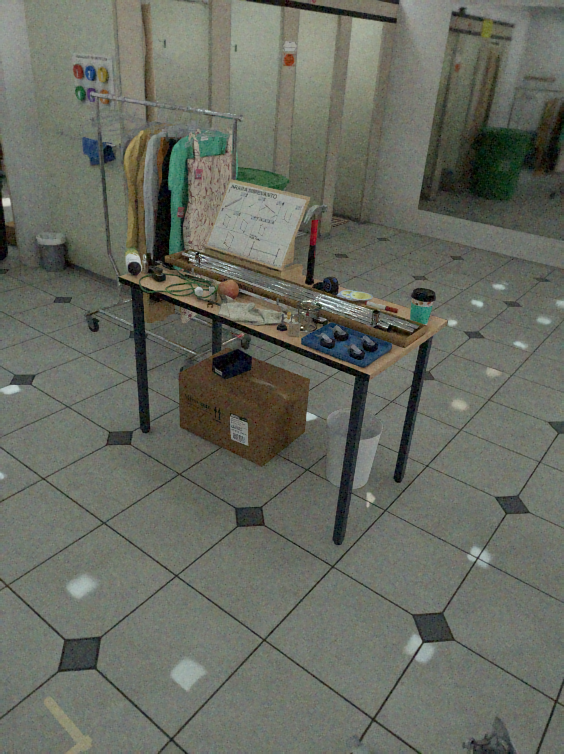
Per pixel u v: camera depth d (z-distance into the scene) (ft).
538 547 7.609
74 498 7.851
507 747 2.708
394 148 20.090
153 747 5.165
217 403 8.719
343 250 18.372
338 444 8.015
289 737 5.315
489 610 6.686
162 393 10.308
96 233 14.268
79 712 5.389
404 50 18.743
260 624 6.331
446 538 7.645
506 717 5.607
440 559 7.318
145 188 9.674
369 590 6.824
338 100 17.567
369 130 20.028
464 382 11.368
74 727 5.267
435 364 11.954
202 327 12.782
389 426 9.858
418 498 8.300
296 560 7.153
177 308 13.596
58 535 7.258
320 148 18.470
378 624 6.427
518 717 5.615
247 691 5.666
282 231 8.111
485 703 5.715
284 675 5.835
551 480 8.857
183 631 6.195
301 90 18.155
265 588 6.754
